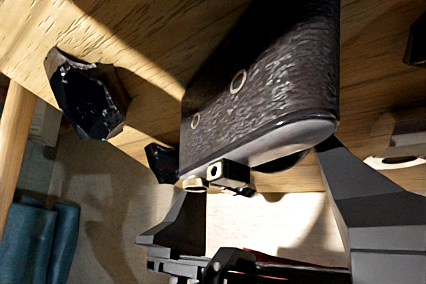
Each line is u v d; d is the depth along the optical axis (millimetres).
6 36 97
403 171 176
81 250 622
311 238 277
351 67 88
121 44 93
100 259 556
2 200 202
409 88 94
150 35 86
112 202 569
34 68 116
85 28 87
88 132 124
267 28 60
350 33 75
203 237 147
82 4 78
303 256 279
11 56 109
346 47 80
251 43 66
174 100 126
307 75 51
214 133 84
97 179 638
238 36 72
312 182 234
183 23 80
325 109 50
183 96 113
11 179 207
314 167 193
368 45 78
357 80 94
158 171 205
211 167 86
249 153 76
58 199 785
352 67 88
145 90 121
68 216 505
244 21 70
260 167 119
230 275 80
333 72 52
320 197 279
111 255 530
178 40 87
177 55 94
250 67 66
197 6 73
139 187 511
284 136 61
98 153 663
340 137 140
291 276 72
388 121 105
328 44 51
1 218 203
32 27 91
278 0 57
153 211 466
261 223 320
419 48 65
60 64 100
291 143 66
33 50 103
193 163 99
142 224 481
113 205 563
